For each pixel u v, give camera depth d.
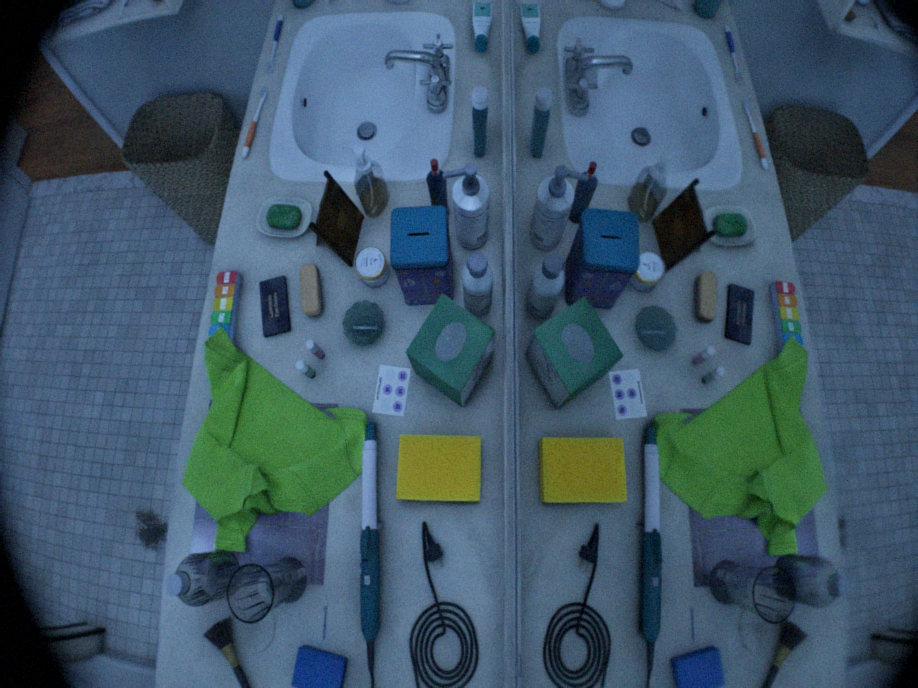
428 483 0.784
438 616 0.761
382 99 1.235
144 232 1.940
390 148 1.188
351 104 1.231
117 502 1.610
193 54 1.376
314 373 0.873
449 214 0.980
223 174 1.527
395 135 1.200
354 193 0.993
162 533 1.582
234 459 0.817
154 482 1.635
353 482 0.823
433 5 1.161
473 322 0.777
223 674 0.725
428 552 0.775
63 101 2.191
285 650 0.740
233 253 0.952
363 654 0.742
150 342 1.793
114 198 1.994
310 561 0.782
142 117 1.504
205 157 1.425
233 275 0.909
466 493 0.780
